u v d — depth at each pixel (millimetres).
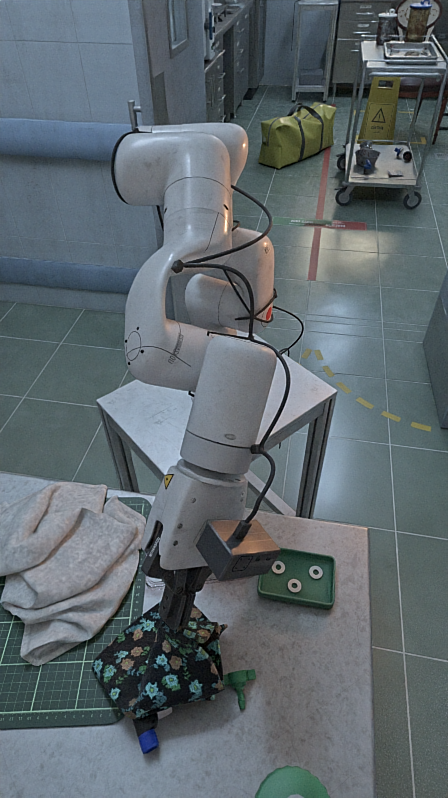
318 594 661
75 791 521
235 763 535
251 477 1737
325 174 4085
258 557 467
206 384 496
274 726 558
